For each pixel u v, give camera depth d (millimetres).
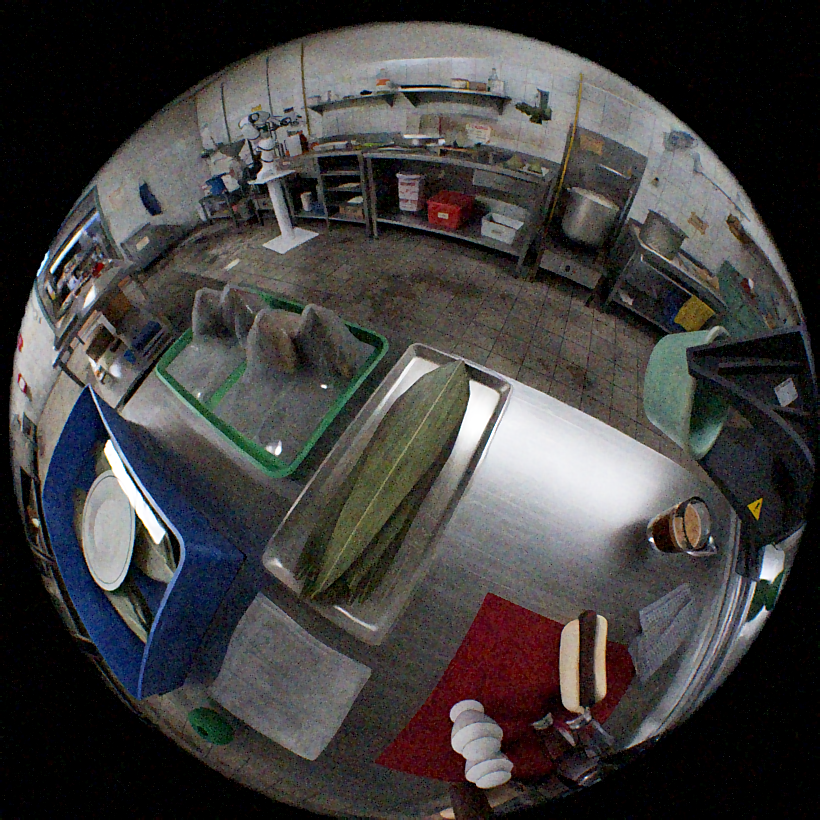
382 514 303
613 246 1683
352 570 277
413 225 1937
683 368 90
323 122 1663
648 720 138
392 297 1776
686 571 276
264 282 1932
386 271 1934
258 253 2206
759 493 69
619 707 183
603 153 1077
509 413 413
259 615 270
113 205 1315
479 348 1554
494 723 166
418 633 274
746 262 804
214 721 151
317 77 1095
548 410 416
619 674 217
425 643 268
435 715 218
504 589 297
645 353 1595
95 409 327
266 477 364
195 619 222
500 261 2038
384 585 301
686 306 1216
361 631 265
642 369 1519
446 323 1651
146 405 424
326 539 294
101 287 781
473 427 401
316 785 126
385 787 141
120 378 1261
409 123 1523
